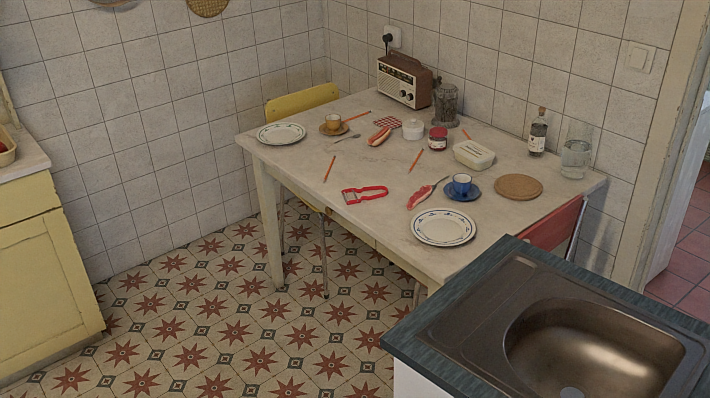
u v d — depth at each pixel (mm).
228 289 2668
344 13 2780
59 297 2187
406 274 2720
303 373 2253
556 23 1926
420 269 1614
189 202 2874
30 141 2065
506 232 1707
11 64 2141
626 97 1830
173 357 2338
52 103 2285
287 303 2580
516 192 1866
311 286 2669
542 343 1380
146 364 2312
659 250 2514
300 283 2689
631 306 1306
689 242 2860
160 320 2514
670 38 1662
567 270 1422
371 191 1913
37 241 2047
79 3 2203
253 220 3122
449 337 1253
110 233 2670
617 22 1765
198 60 2601
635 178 1908
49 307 2178
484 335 1248
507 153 2100
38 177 1953
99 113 2417
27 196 1955
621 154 1916
